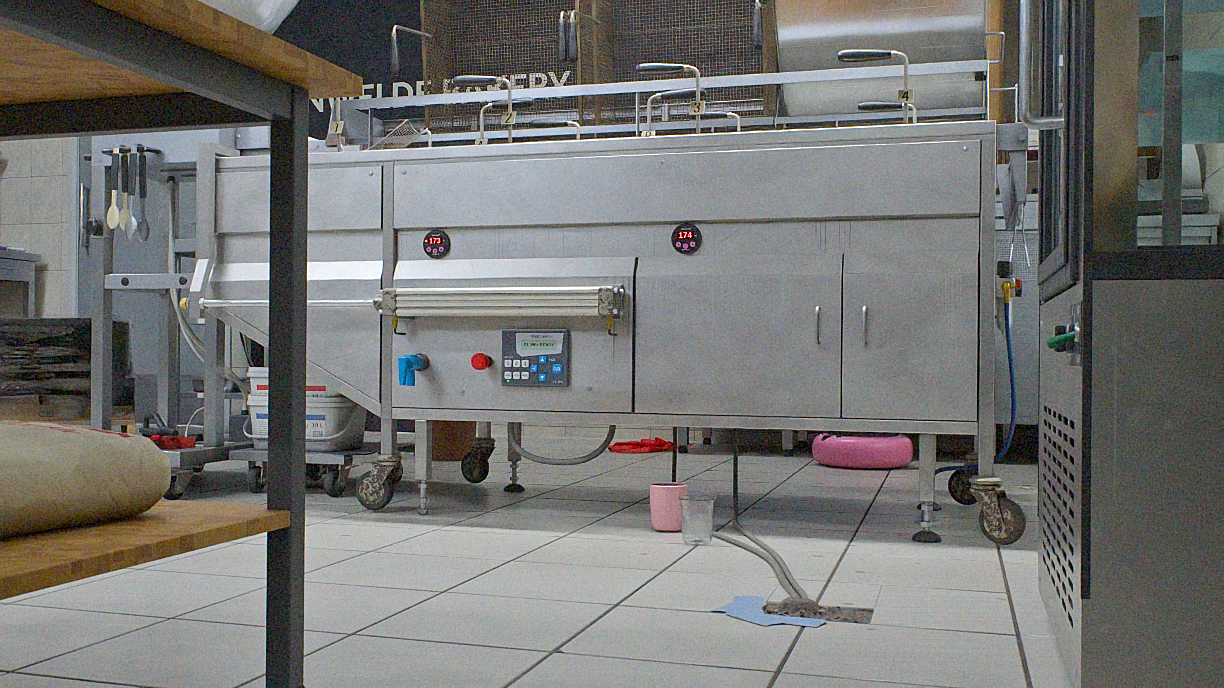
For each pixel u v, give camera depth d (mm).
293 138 1283
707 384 2564
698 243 2582
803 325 2503
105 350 3261
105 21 1002
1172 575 1138
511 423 2761
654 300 2600
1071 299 1284
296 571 1294
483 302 2635
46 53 1160
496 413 2715
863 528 2620
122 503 1176
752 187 2537
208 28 1065
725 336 2553
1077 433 1212
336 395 3130
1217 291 1128
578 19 3437
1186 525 1135
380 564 2128
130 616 1697
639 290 2611
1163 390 1141
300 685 1305
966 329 2404
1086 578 1158
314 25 5650
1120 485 1152
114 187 3158
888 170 2452
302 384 1303
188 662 1451
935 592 1919
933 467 2440
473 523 2647
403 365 2667
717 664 1462
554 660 1474
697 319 2571
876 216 2466
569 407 2658
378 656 1487
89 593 1855
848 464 3964
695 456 4422
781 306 2517
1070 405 1286
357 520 2679
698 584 1968
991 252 2394
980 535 2533
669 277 2590
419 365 2721
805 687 1364
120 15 1020
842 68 3301
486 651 1516
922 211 2431
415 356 2711
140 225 3197
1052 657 1509
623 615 1733
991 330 2394
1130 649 1149
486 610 1756
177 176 3439
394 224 2790
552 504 2992
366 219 2813
